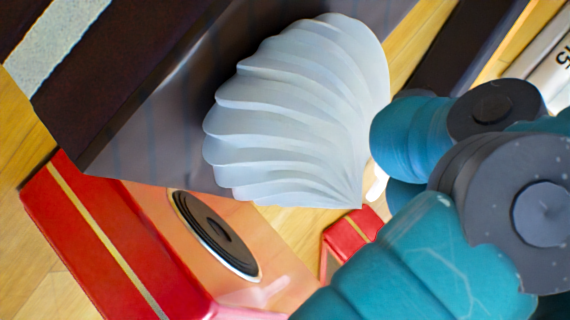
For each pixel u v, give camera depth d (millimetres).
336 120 171
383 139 138
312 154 172
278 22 175
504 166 92
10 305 278
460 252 91
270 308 245
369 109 175
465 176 93
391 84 332
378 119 139
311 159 172
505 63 384
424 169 136
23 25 180
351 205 175
